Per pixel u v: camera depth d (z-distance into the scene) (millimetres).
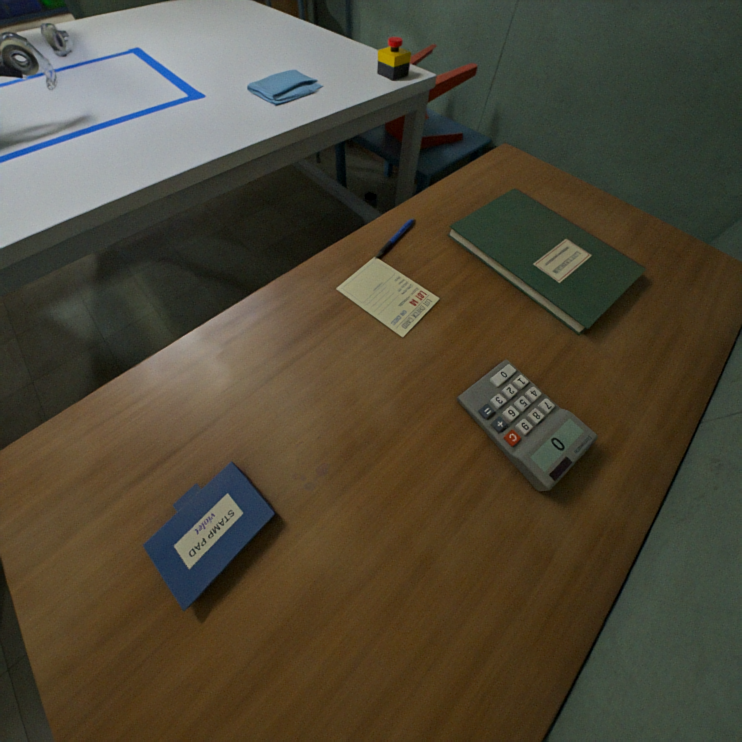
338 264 541
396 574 317
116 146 628
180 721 257
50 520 330
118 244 1586
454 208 631
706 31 800
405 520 343
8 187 551
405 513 346
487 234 557
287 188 1867
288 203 1792
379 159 2027
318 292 507
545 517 347
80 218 520
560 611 304
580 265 524
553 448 360
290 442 383
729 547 262
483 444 388
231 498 333
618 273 517
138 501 344
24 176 569
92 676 268
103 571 309
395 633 292
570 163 1238
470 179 687
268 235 1646
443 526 340
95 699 261
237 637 287
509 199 614
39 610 290
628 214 641
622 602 307
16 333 1294
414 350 455
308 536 332
